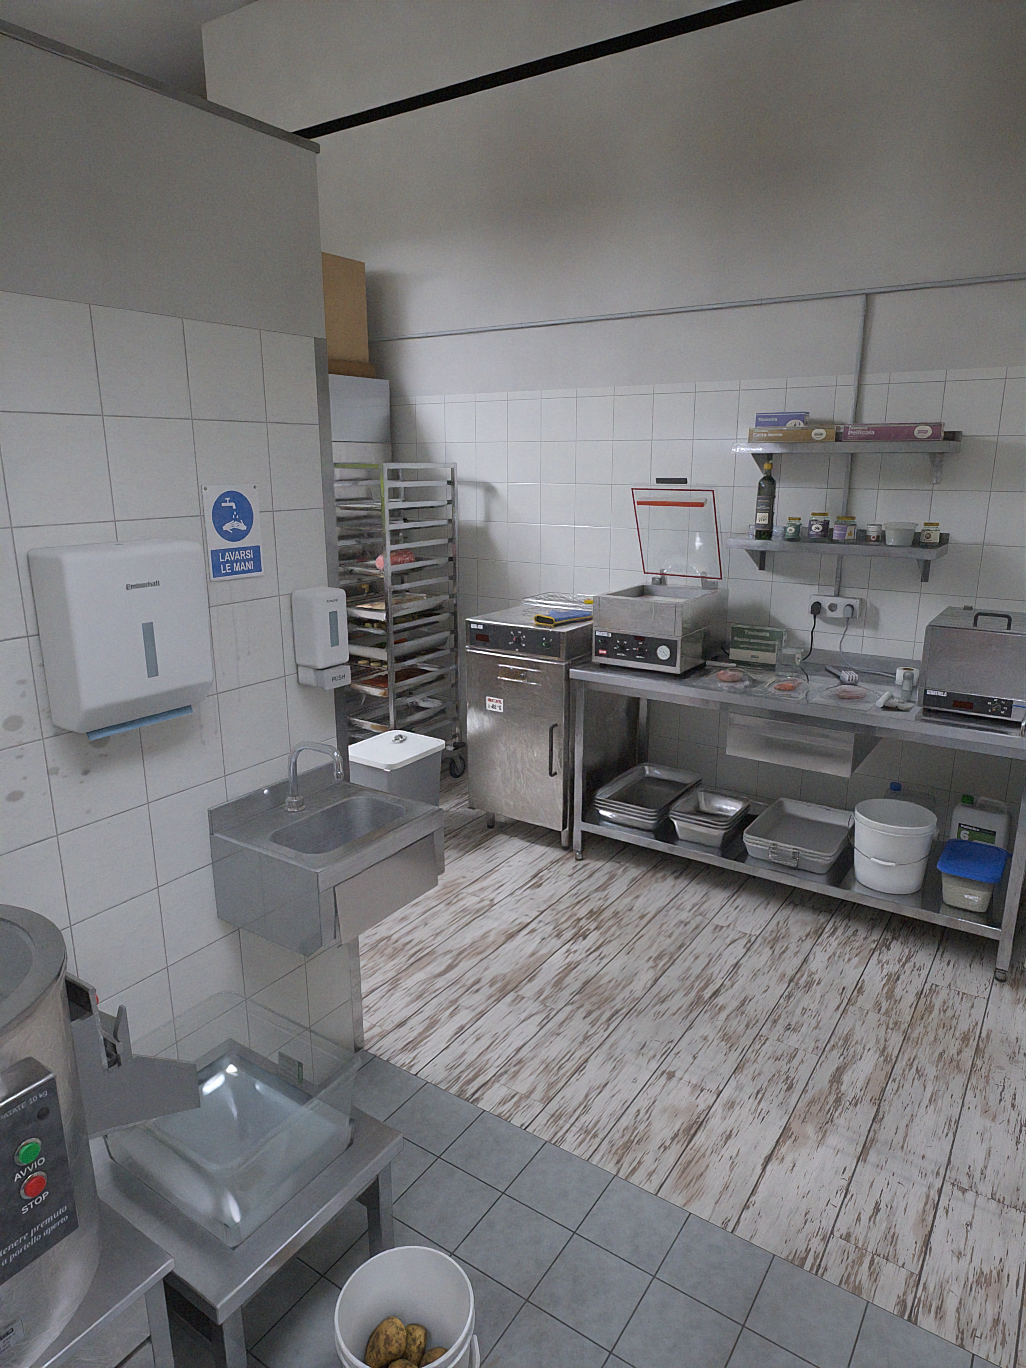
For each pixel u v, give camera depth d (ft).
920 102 10.251
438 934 10.658
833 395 11.465
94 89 5.170
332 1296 6.055
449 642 16.028
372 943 10.461
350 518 14.803
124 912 6.129
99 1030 4.390
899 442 10.372
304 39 14.966
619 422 13.231
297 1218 5.202
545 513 14.300
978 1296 6.054
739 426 12.236
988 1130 7.549
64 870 5.712
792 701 10.310
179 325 5.841
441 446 15.184
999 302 10.237
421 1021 9.012
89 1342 4.064
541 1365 5.594
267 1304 5.998
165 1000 6.527
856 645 11.982
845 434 10.787
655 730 14.017
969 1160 7.226
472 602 15.534
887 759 12.076
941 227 10.399
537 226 13.297
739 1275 6.210
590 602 13.089
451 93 13.628
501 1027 8.917
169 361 5.818
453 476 14.450
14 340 5.000
